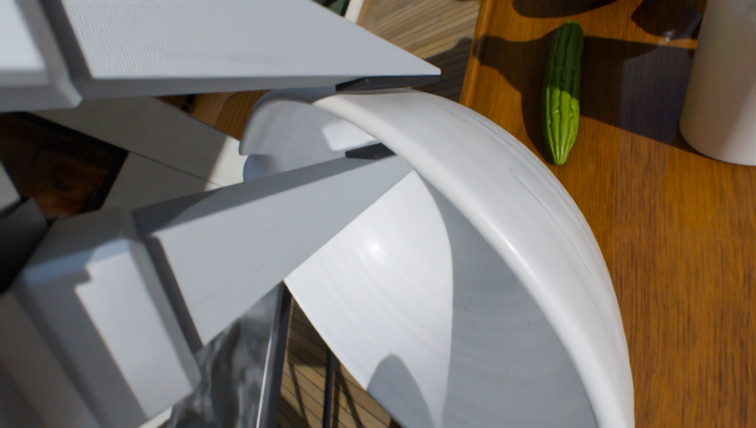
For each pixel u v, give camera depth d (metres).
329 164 0.076
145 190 1.377
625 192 0.265
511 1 0.438
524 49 0.392
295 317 1.580
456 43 1.503
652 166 0.258
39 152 6.374
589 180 0.287
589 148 0.297
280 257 0.055
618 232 0.258
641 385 0.217
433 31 1.664
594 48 0.329
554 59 0.321
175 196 1.470
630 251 0.248
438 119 0.081
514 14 0.425
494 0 0.463
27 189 4.657
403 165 0.080
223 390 0.573
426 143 0.069
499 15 0.445
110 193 1.284
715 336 0.202
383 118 0.073
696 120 0.218
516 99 0.374
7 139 3.956
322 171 0.068
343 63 0.060
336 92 0.085
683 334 0.212
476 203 0.062
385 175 0.075
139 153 1.354
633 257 0.245
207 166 1.577
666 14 0.293
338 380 1.249
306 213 0.058
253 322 0.587
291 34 0.050
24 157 5.503
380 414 1.072
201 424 0.582
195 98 6.367
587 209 0.280
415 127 0.073
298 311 1.581
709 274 0.214
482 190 0.064
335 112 0.081
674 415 0.202
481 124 0.094
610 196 0.271
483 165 0.071
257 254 0.052
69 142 6.707
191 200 0.056
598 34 0.332
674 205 0.240
